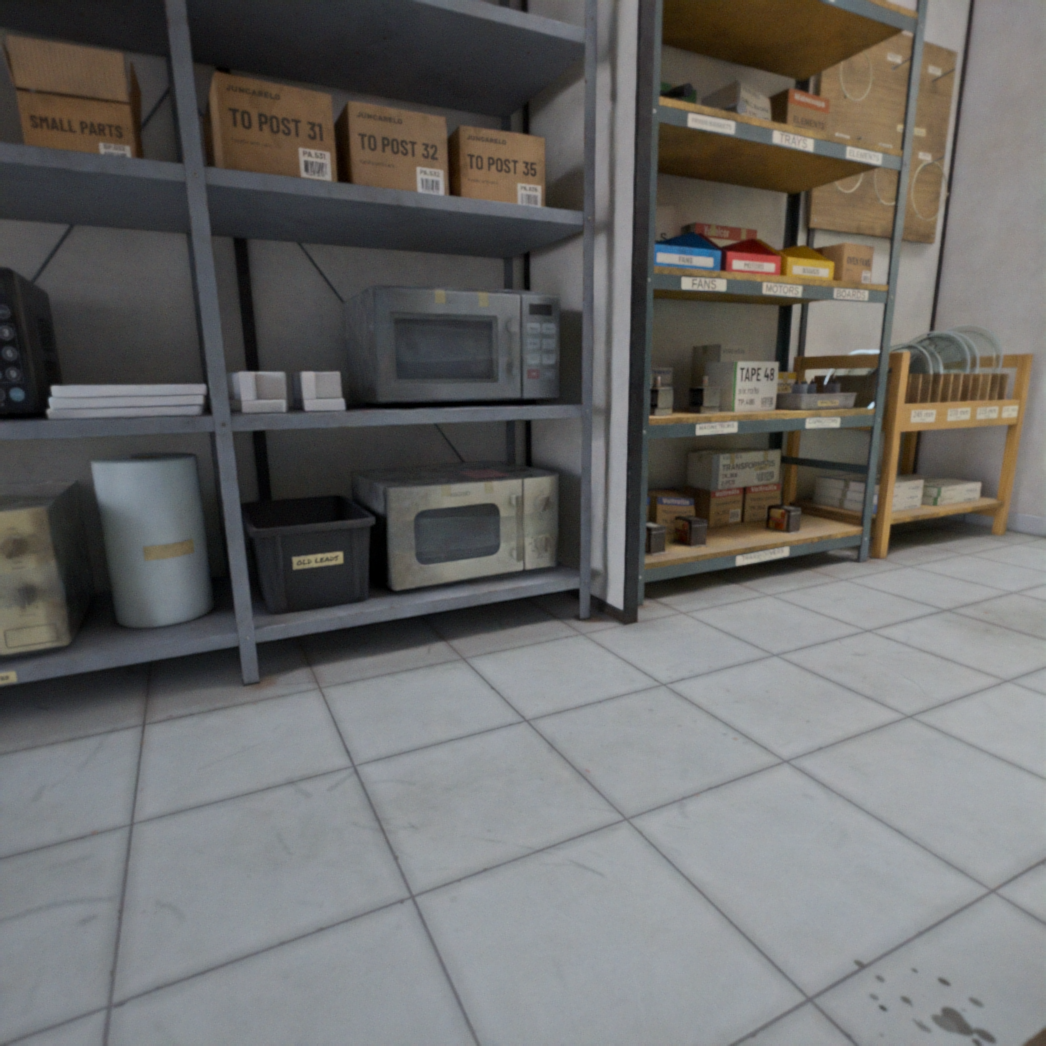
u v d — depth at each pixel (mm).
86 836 927
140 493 1328
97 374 1565
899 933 751
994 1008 660
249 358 1695
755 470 2320
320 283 1746
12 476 1530
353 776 1062
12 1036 643
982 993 677
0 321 1143
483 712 1263
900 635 1617
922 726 1195
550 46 1455
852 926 761
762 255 1859
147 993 687
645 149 1464
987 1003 666
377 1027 648
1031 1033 635
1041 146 2462
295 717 1252
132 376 1597
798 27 1930
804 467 2704
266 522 1728
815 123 2100
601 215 1621
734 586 2014
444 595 1579
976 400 2418
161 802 1001
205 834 929
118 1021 657
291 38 1409
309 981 699
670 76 2086
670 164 2017
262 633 1382
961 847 887
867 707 1266
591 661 1487
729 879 835
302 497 1832
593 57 1457
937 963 712
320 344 1775
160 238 1568
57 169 1093
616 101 1520
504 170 1503
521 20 1374
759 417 1919
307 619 1428
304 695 1340
